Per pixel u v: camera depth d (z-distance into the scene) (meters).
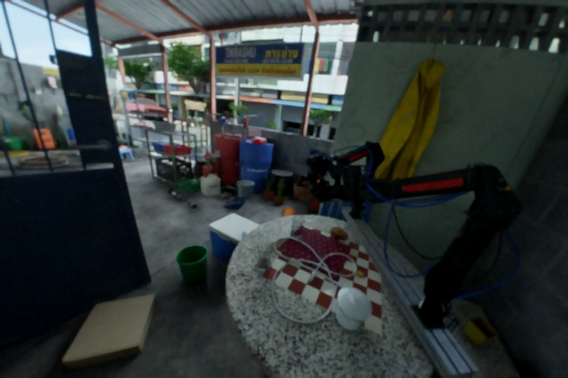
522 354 0.651
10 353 0.684
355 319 0.407
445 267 0.398
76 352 0.713
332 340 0.418
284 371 0.347
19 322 0.716
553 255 0.663
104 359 0.748
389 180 0.466
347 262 0.697
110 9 2.836
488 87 0.882
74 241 0.809
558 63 0.741
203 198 2.529
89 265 0.885
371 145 0.838
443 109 0.994
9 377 0.617
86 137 0.730
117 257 0.981
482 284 0.995
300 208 2.726
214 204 2.413
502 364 0.633
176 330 0.945
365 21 1.075
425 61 0.917
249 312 0.453
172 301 1.093
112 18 3.118
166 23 3.087
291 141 3.003
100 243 0.897
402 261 0.754
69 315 0.861
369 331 0.450
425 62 0.915
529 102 0.828
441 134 1.032
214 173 2.917
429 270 0.463
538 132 0.844
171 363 0.806
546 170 0.796
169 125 2.617
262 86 12.593
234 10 2.452
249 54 2.844
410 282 0.587
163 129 2.598
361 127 1.209
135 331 0.847
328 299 0.526
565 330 0.541
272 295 0.506
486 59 0.853
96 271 0.918
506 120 0.888
